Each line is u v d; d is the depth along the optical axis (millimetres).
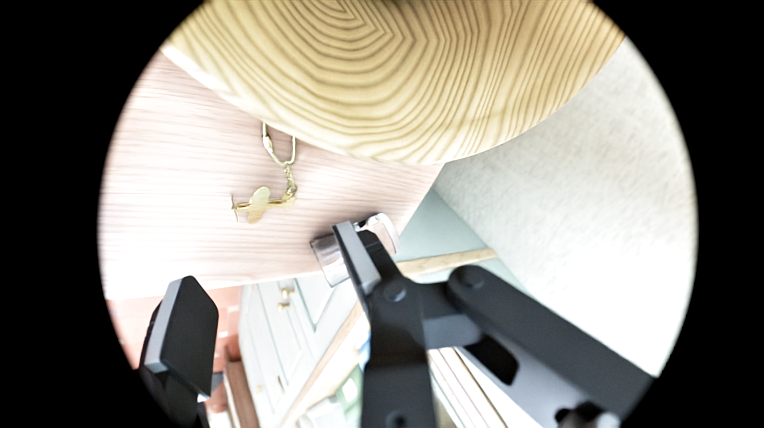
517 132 136
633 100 396
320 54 87
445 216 640
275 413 1001
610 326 442
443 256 490
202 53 51
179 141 125
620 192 428
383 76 108
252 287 1103
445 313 62
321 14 87
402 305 60
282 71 75
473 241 606
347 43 97
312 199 202
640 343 400
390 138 105
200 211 159
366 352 495
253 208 165
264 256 219
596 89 443
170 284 78
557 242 517
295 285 694
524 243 571
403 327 55
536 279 552
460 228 627
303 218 211
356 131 94
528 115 137
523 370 51
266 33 70
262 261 222
